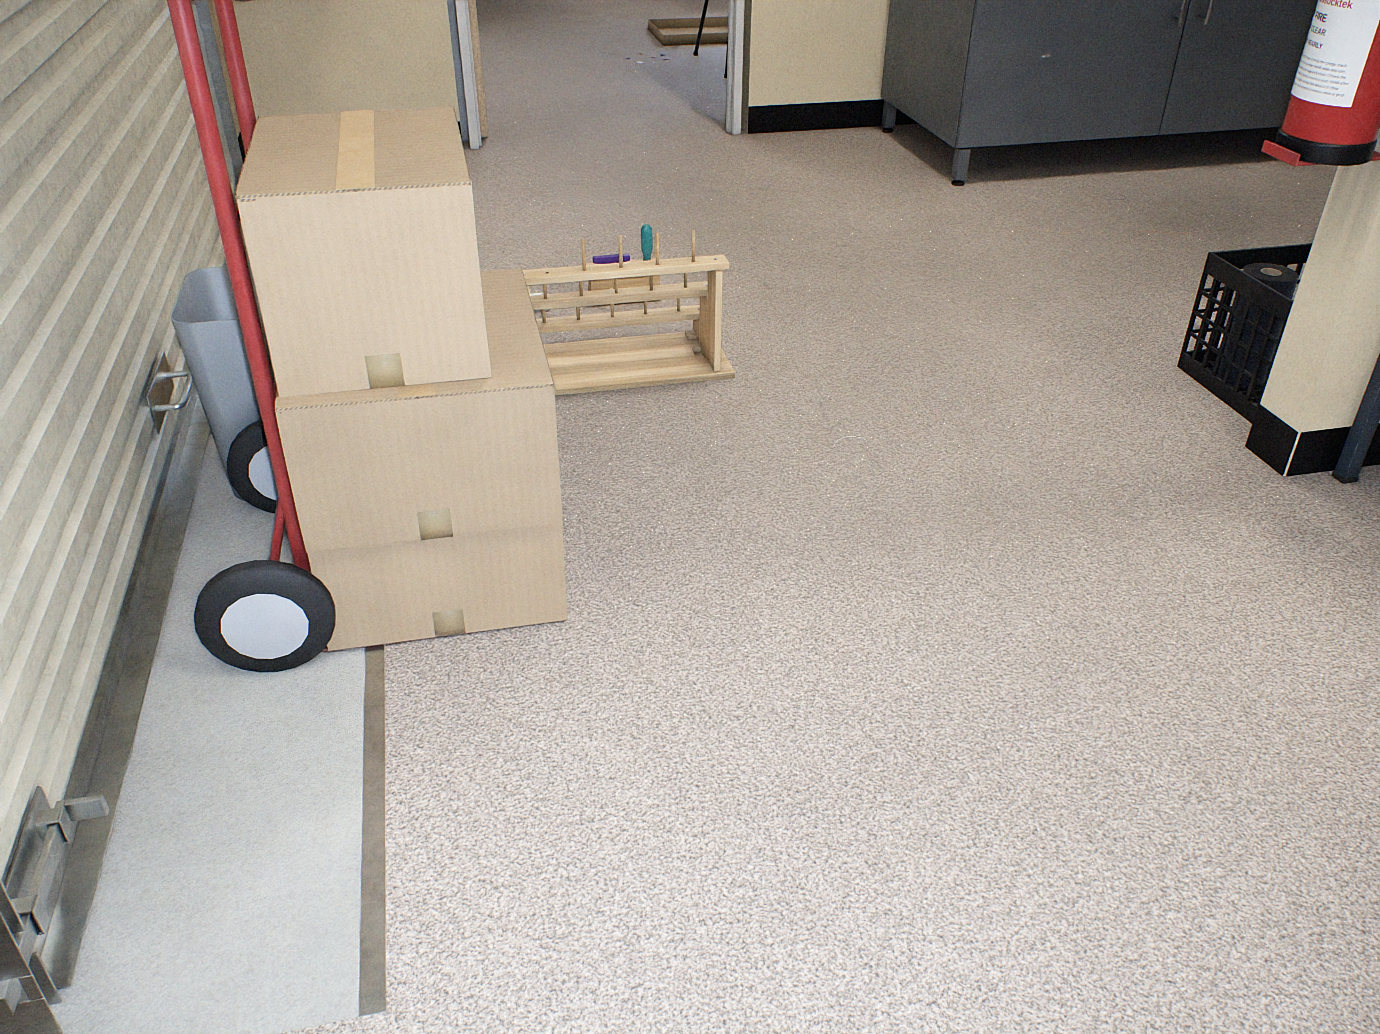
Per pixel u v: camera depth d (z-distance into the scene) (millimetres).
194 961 1346
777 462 2303
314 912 1403
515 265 3176
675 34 5543
